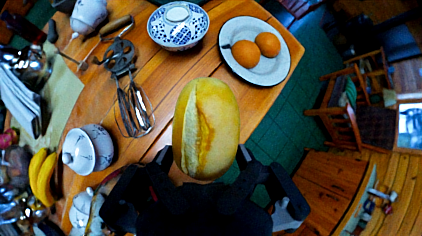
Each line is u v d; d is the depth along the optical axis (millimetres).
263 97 290
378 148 674
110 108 236
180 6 173
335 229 492
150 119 250
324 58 1471
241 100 281
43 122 186
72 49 203
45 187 129
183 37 190
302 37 1387
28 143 164
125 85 239
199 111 111
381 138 639
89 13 151
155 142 253
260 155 1271
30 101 118
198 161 125
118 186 76
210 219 61
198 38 200
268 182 105
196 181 267
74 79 210
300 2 882
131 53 216
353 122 790
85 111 221
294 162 1356
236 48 248
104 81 229
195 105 113
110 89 233
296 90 1347
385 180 493
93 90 224
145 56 245
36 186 115
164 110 255
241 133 282
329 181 809
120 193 70
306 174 1093
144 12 238
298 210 58
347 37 1406
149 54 246
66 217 194
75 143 135
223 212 58
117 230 54
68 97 208
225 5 273
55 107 198
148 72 248
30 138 168
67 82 205
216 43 271
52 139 195
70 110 210
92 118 225
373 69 1085
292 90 1335
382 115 697
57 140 199
